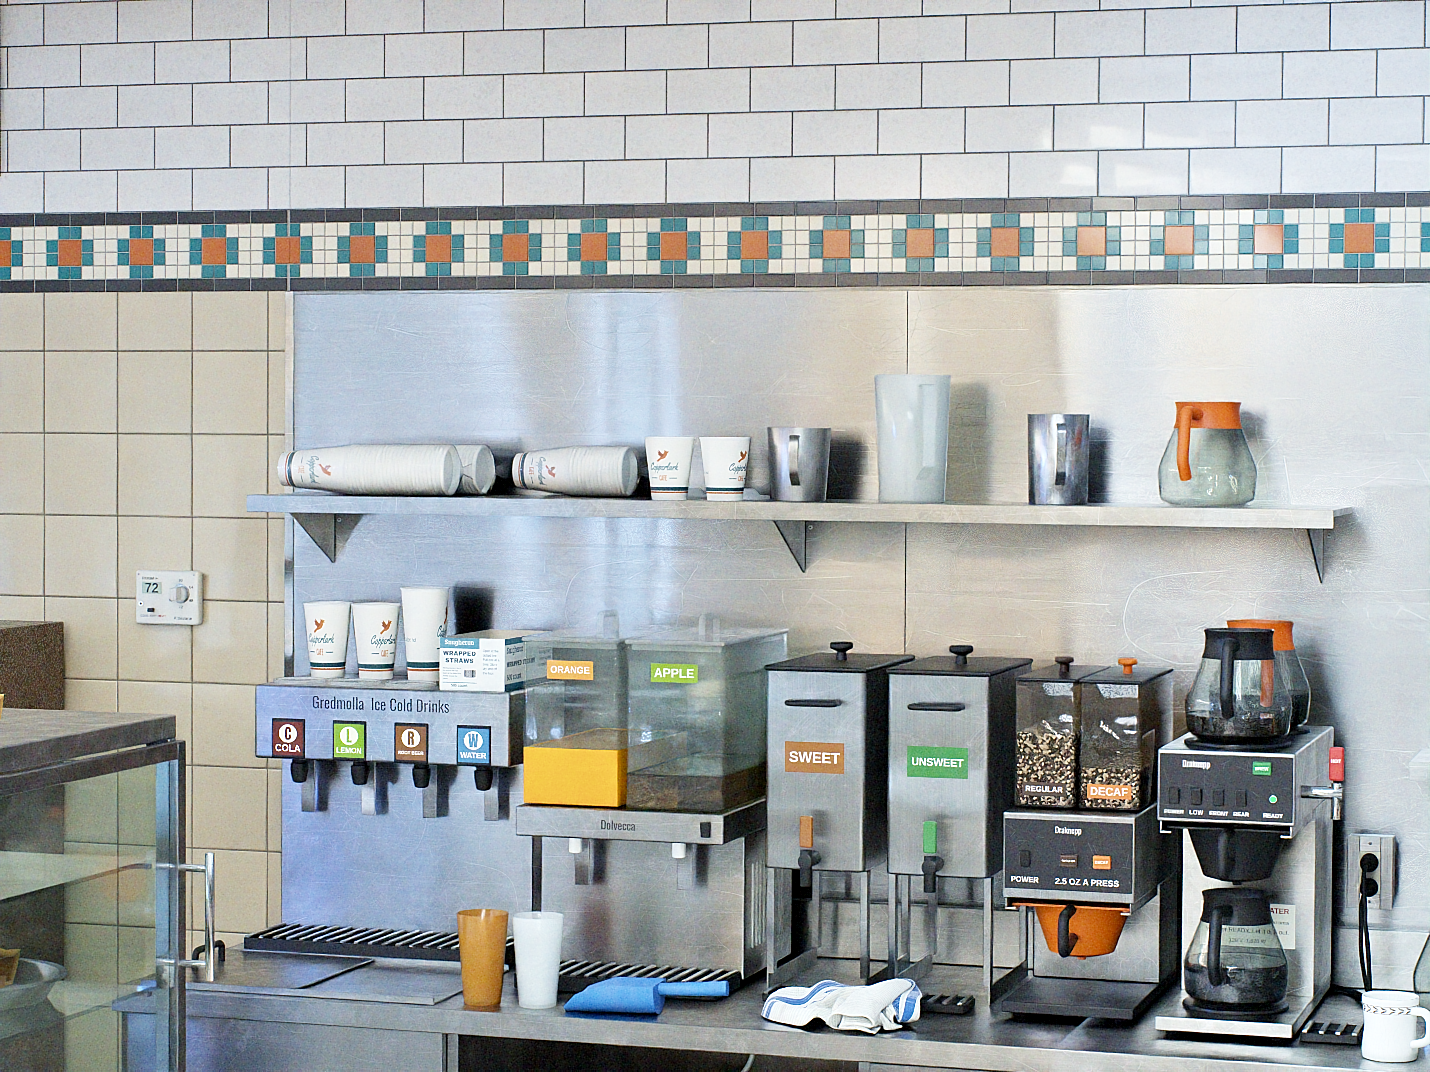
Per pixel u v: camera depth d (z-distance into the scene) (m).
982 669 5.212
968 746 5.178
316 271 5.953
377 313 5.918
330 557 5.939
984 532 5.586
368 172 5.915
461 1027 5.128
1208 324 5.458
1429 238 5.342
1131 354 5.499
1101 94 5.501
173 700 6.069
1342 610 5.404
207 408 6.028
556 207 5.806
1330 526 5.145
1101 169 5.504
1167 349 5.480
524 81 5.817
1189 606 5.482
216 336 6.018
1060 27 5.518
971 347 5.583
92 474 6.105
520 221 5.828
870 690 5.256
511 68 5.824
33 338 6.134
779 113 5.674
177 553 6.057
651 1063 5.749
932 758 5.196
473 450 5.743
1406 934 5.347
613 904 5.415
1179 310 5.472
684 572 5.754
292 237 5.966
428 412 5.894
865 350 5.640
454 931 5.689
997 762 5.225
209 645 6.042
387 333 5.913
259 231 5.985
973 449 5.587
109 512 6.097
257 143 5.981
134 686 6.092
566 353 5.809
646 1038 5.034
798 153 5.666
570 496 5.743
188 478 6.045
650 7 5.740
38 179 6.121
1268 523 5.175
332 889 5.758
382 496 5.660
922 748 5.201
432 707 5.569
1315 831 5.112
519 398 5.839
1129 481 5.507
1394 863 5.344
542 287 5.819
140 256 6.061
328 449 5.730
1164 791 4.933
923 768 5.201
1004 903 5.596
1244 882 5.148
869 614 5.653
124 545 6.090
